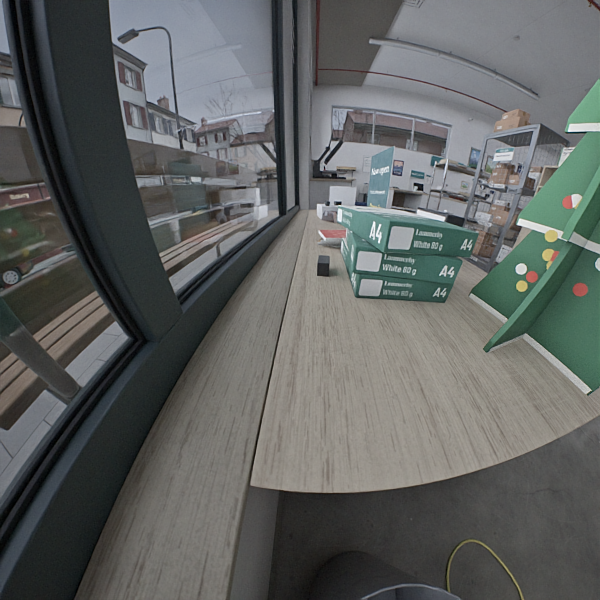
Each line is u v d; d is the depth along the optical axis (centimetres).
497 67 140.7
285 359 22.3
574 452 25.8
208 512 9.0
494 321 27.2
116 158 9.1
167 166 35.4
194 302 23.3
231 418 15.8
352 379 19.7
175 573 5.2
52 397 46.3
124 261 12.0
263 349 23.7
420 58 195.7
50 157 5.2
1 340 9.0
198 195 53.2
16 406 11.5
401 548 23.9
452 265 26.7
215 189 62.9
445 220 45.0
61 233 16.4
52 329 26.2
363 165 477.7
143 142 25.8
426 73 235.2
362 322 28.2
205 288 26.4
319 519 31.8
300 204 196.3
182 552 6.4
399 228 23.8
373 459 12.6
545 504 19.6
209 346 23.9
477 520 24.2
